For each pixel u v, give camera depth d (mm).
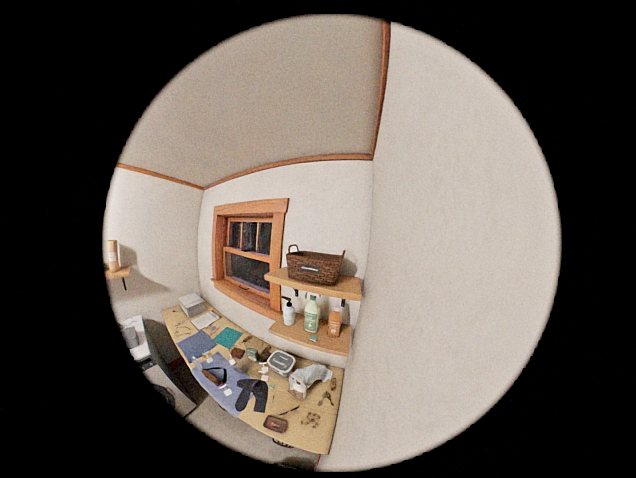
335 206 640
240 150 530
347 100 270
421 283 107
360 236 614
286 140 506
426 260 105
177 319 509
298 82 193
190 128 214
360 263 615
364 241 610
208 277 958
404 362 87
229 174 810
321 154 636
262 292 848
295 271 476
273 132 435
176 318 510
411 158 137
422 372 55
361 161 603
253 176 775
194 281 957
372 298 341
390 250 238
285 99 259
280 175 716
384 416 54
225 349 544
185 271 844
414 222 140
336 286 466
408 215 160
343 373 588
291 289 705
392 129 203
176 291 689
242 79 123
